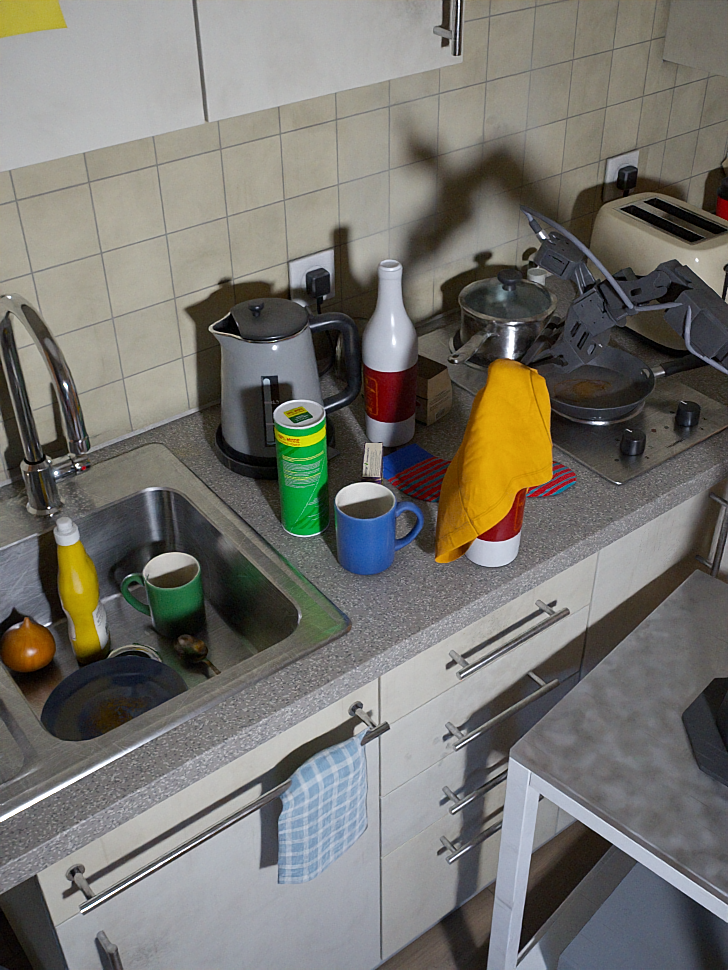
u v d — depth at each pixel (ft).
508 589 4.525
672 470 5.126
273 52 3.740
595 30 6.028
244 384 4.880
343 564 4.550
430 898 5.769
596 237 6.146
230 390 4.955
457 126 5.743
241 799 4.251
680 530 5.486
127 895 4.094
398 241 5.868
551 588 4.958
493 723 4.954
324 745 4.429
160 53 3.490
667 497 5.002
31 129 3.351
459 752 5.176
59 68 3.314
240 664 4.127
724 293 5.814
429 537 4.741
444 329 6.213
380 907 5.488
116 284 4.934
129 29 3.389
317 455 4.515
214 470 5.155
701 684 4.778
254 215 5.218
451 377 5.786
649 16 6.241
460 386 5.727
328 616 4.335
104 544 5.016
